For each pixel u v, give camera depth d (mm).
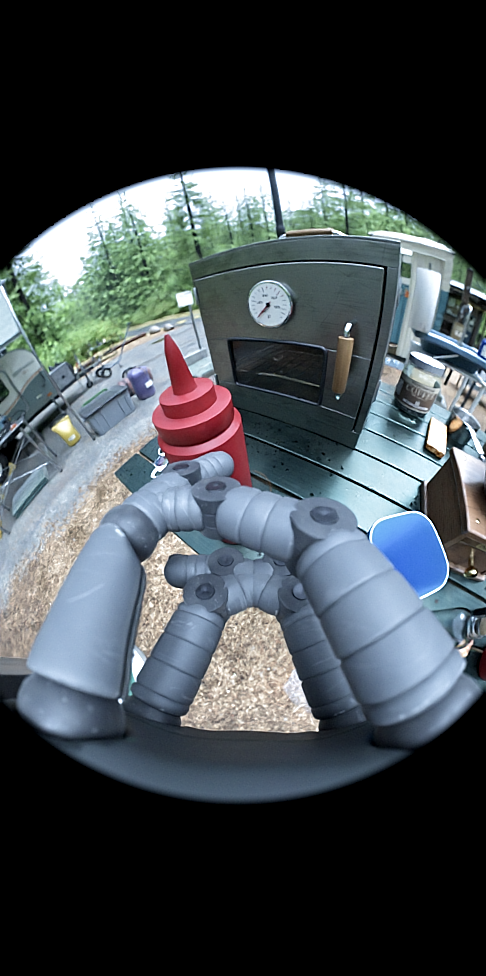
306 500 52
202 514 60
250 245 128
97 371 3376
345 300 133
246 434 340
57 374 2377
